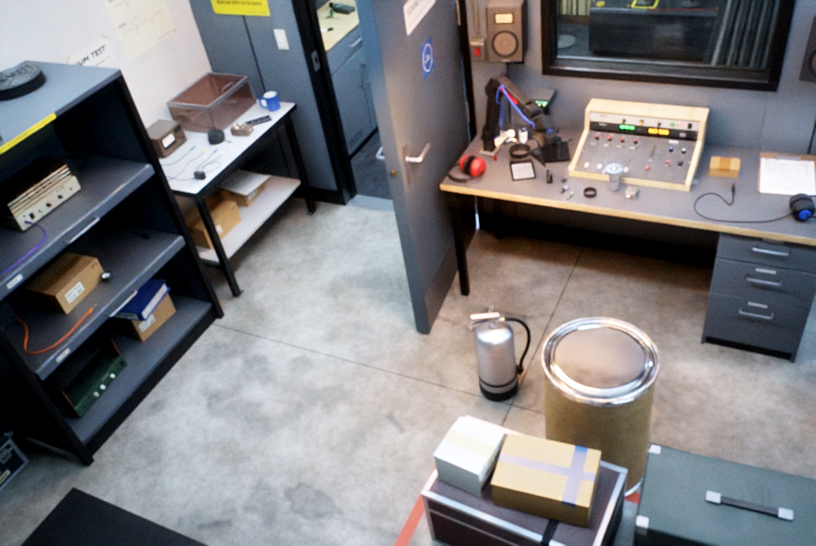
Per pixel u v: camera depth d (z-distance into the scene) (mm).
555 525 2553
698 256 3907
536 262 4155
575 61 3610
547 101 3516
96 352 3611
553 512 2540
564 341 2784
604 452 2749
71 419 3564
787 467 2968
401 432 3377
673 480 2313
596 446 2730
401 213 3331
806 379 3283
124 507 3278
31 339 3296
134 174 3419
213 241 4027
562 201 3287
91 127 3542
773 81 3161
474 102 3913
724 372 3377
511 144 3718
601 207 3213
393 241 4495
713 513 2210
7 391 3333
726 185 3206
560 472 2555
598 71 3481
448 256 3974
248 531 3095
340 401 3573
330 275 4329
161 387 3820
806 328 3507
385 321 3961
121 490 3352
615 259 4079
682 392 3325
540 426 3293
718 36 3345
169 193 3613
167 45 4257
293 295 4237
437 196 3676
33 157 3584
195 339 4045
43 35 3543
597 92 3563
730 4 3172
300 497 3187
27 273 2983
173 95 4373
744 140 3397
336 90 4888
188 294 4172
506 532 2600
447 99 3637
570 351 2742
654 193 3236
